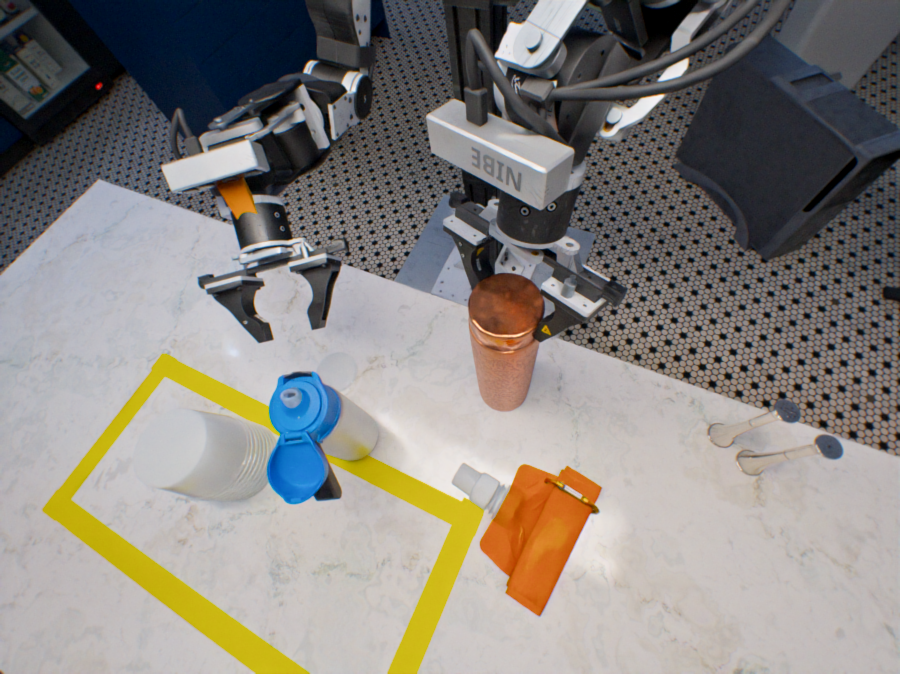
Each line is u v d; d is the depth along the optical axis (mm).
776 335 1316
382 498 536
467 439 558
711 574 458
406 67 2215
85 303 747
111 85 2427
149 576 523
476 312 348
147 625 498
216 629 488
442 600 476
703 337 1341
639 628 444
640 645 437
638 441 532
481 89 198
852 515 467
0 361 709
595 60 205
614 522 493
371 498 537
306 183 1887
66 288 770
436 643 458
